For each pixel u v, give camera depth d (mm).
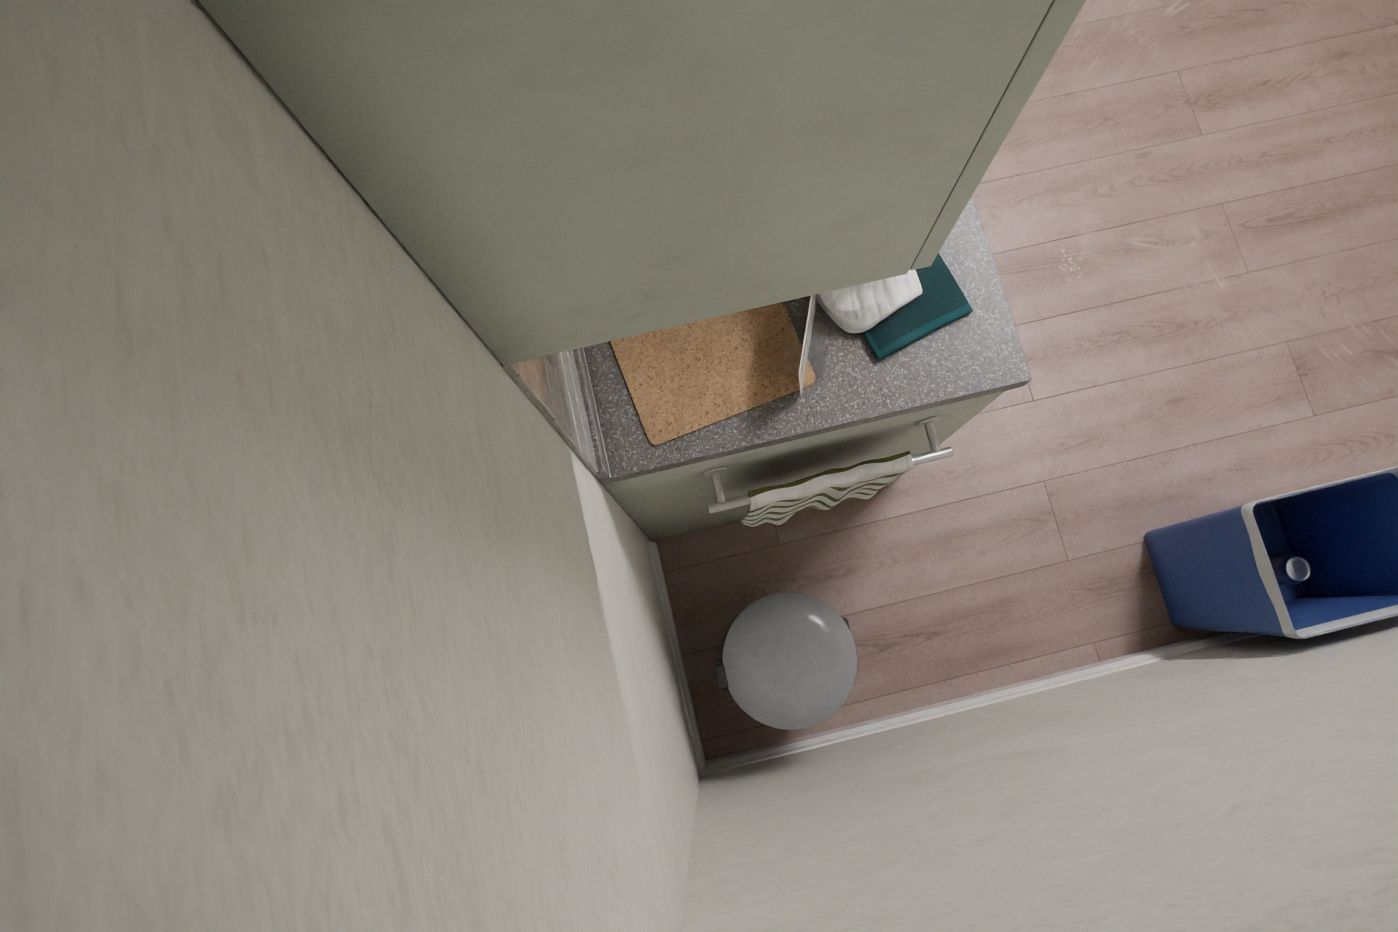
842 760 1667
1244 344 2162
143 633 179
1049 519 2082
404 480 372
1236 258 2207
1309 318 2174
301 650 246
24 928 135
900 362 1217
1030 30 390
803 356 1128
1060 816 1002
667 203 471
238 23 281
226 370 240
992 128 475
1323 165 2255
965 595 2050
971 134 474
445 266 481
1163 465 2105
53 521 161
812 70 382
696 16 330
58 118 190
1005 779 1229
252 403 250
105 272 195
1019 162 2264
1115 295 2190
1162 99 2296
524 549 590
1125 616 2036
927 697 2006
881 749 1682
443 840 319
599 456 1145
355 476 317
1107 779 1104
